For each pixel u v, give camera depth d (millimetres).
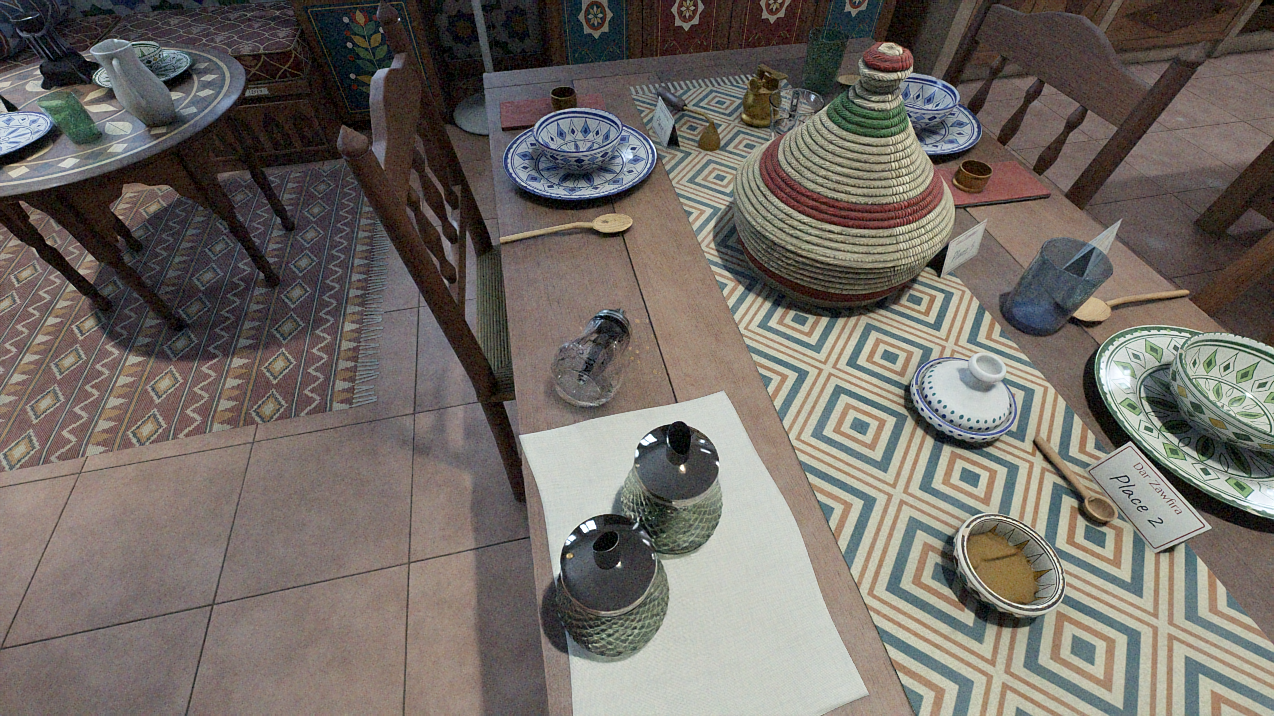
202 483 1323
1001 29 992
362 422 1436
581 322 658
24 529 1247
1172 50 2829
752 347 631
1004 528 473
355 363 1557
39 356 1565
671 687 417
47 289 1739
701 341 640
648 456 429
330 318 1661
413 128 805
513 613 1139
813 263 595
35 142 1276
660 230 770
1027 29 946
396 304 1708
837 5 2402
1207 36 2776
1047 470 533
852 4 2413
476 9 2123
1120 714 405
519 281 703
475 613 1139
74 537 1236
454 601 1154
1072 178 2160
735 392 594
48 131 1307
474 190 2094
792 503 513
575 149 867
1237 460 533
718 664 427
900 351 628
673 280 705
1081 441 553
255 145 2118
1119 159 842
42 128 1282
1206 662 427
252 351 1578
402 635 1112
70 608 1140
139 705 1032
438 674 1068
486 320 1060
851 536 491
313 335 1618
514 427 1426
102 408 1452
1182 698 411
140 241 1857
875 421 568
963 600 456
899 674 422
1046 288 659
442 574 1189
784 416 572
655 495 416
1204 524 449
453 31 2542
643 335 645
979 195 812
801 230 591
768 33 2429
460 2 2460
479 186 2111
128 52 1214
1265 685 417
